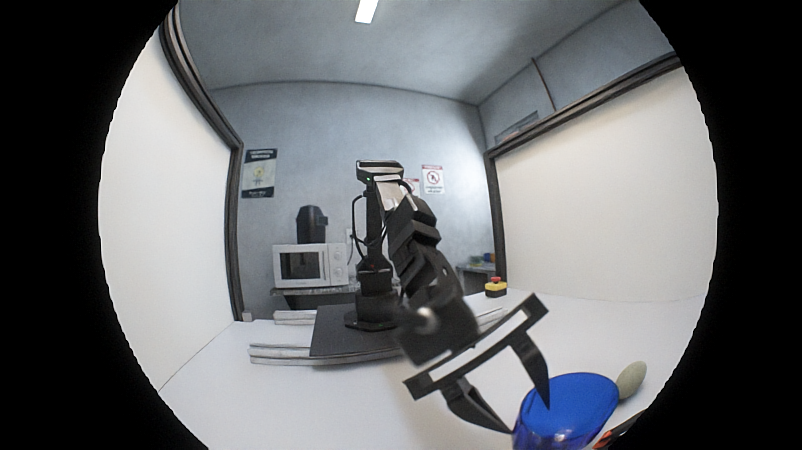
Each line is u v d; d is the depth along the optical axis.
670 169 0.239
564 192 0.643
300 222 1.298
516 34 1.231
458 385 0.146
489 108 2.231
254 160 1.466
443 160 2.099
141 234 0.156
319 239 1.325
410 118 2.042
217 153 0.500
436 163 2.064
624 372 0.112
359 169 0.437
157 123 0.178
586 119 0.515
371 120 1.891
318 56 1.430
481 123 2.389
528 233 0.814
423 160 2.018
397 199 0.346
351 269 1.644
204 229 0.433
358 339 0.435
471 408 0.126
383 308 0.073
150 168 0.184
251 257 1.367
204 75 1.074
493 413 0.132
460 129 2.248
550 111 1.484
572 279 0.596
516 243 0.879
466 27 1.239
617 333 0.261
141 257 0.147
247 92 1.478
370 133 1.869
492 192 0.973
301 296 1.467
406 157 1.959
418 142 2.029
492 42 1.375
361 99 1.886
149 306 0.136
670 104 0.175
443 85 2.029
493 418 0.121
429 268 0.229
